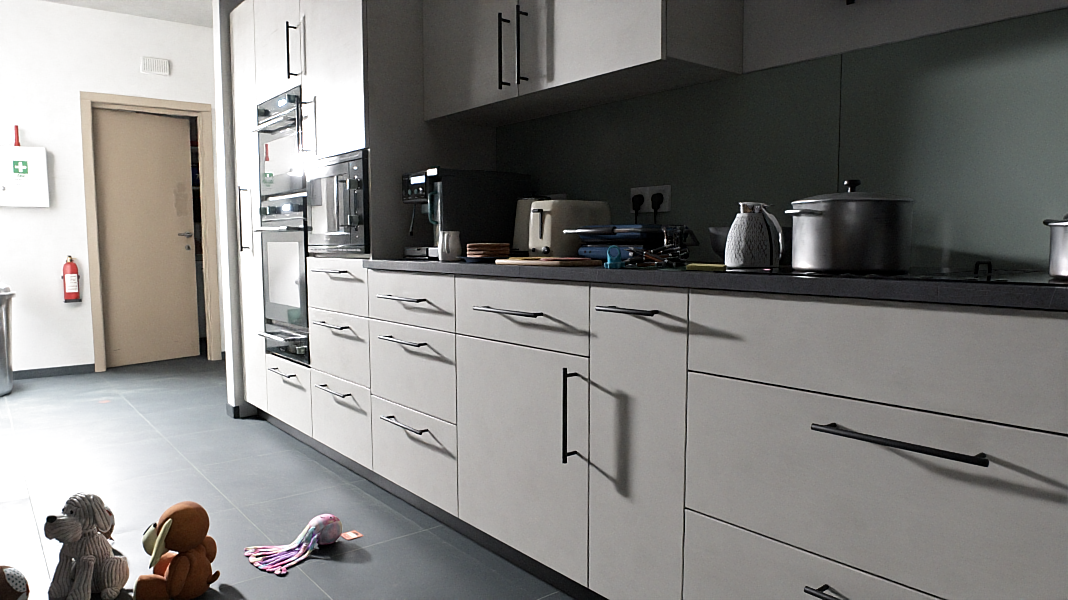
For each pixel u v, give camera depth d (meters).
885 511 1.192
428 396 2.365
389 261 2.477
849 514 1.243
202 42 5.708
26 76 4.995
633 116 2.372
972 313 1.069
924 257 1.679
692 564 1.528
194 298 6.107
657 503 1.597
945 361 1.104
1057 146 1.454
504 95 2.351
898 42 1.692
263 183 3.504
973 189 1.586
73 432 3.664
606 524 1.732
